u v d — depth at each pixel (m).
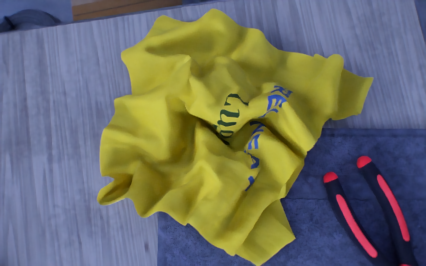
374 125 0.561
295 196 0.541
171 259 0.530
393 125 0.561
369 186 0.541
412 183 0.542
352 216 0.514
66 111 0.573
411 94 0.568
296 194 0.541
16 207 0.551
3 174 0.559
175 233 0.536
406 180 0.543
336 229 0.533
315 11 0.592
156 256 0.536
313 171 0.546
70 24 0.596
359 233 0.510
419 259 0.525
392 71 0.574
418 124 0.560
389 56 0.578
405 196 0.539
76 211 0.548
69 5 1.321
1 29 1.278
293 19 0.591
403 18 0.588
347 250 0.528
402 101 0.566
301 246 0.530
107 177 0.556
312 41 0.584
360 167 0.533
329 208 0.537
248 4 0.596
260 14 0.593
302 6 0.594
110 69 0.583
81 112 0.572
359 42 0.583
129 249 0.538
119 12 1.182
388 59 0.577
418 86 0.570
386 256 0.525
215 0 0.600
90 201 0.550
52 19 1.313
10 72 0.585
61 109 0.574
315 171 0.546
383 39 0.583
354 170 0.546
